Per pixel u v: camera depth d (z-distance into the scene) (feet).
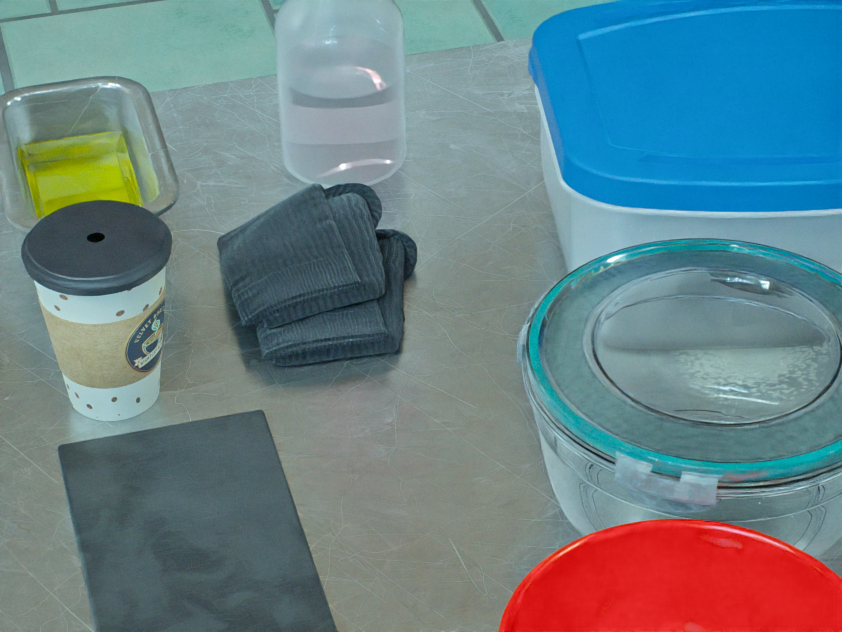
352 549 3.866
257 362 4.298
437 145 4.923
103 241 3.994
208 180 4.820
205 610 3.702
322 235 4.413
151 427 4.142
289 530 3.859
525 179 4.808
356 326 4.300
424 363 4.289
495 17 11.495
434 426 4.135
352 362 4.294
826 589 3.436
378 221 4.526
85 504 3.920
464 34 11.355
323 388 4.230
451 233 4.645
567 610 3.525
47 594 3.784
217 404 4.195
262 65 11.124
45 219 4.053
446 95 5.096
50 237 4.006
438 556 3.849
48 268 3.930
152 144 4.552
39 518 3.941
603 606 3.563
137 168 4.676
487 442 4.095
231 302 4.457
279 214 4.509
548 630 3.499
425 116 5.023
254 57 11.189
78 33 11.408
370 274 4.354
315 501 3.969
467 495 3.977
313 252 4.383
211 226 4.677
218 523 3.876
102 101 4.766
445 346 4.332
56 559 3.854
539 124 4.990
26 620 3.734
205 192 4.782
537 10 11.550
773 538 3.489
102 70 11.102
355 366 4.284
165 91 5.125
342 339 4.266
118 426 4.145
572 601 3.527
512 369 4.271
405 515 3.936
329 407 4.183
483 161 4.868
